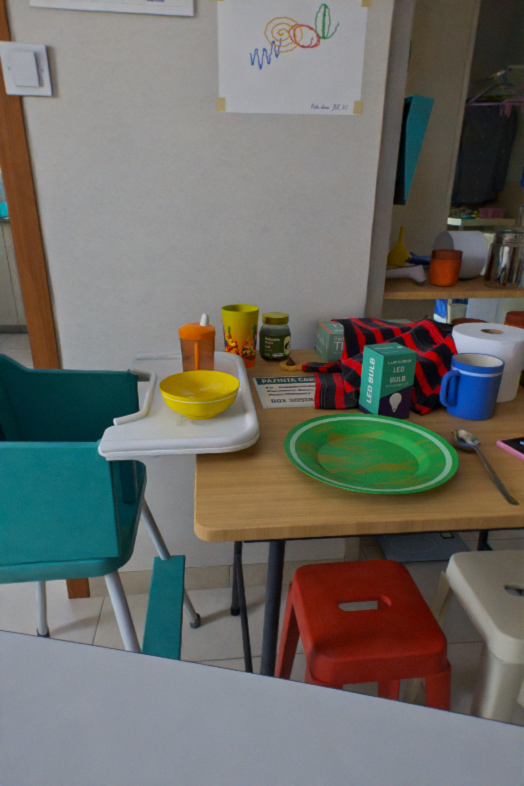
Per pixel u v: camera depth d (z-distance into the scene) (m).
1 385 1.001
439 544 1.705
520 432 0.844
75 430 1.065
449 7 1.638
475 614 0.902
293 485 0.685
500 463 0.748
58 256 1.169
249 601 1.498
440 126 1.755
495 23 4.183
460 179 4.226
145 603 1.489
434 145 1.775
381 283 1.304
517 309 3.346
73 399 1.041
